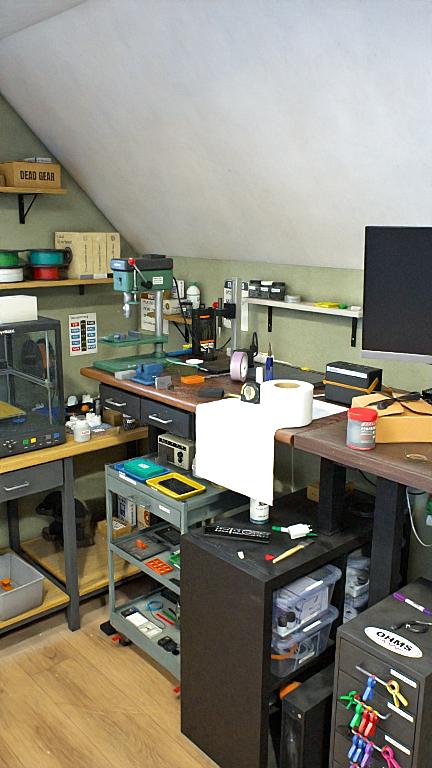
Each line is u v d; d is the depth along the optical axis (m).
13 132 2.989
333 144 2.021
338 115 1.911
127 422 2.961
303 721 2.004
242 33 1.857
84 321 3.408
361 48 1.678
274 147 2.187
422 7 1.496
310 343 2.733
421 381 2.373
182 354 2.898
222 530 2.179
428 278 1.719
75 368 3.428
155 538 2.753
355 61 1.721
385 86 1.734
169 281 2.670
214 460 2.102
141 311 3.584
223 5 1.812
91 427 2.999
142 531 2.847
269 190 2.401
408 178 1.963
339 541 2.160
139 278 2.571
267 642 1.972
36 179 2.899
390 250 1.730
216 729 2.205
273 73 1.916
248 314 2.978
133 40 2.137
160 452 2.764
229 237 2.846
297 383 1.982
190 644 2.243
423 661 1.729
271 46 1.837
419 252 1.703
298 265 2.717
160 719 2.434
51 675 2.662
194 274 3.214
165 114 2.371
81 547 3.332
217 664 2.144
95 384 3.527
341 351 2.620
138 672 2.686
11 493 2.604
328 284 2.617
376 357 1.855
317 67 1.808
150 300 3.508
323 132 2.002
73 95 2.605
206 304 3.182
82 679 2.641
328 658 2.292
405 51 1.614
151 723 2.414
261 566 1.998
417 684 1.690
